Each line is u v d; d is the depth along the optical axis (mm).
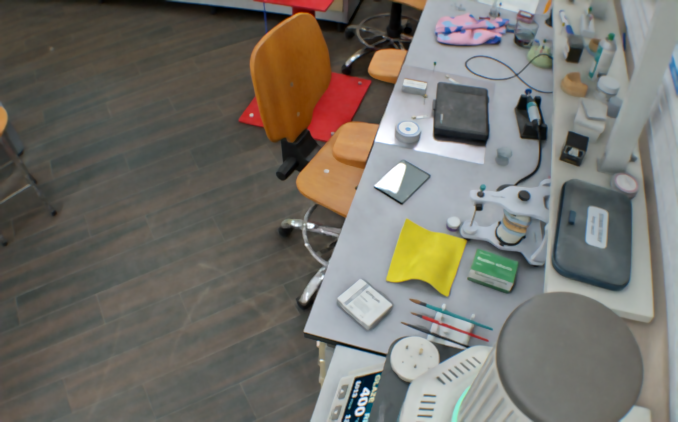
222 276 2127
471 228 1192
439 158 1383
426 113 1492
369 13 3360
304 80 1714
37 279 2100
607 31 1440
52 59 3093
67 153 2563
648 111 936
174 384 1842
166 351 1921
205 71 2965
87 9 3471
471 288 1142
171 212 2328
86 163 2517
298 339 1962
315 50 1697
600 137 1146
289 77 1645
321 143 2597
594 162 1096
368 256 1193
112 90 2873
